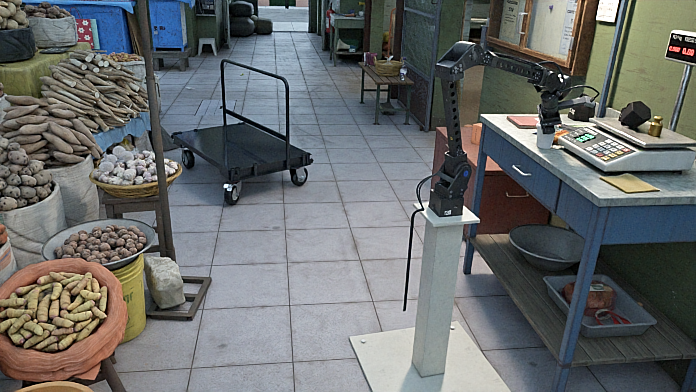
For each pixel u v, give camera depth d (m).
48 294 1.818
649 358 1.937
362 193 3.844
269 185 3.925
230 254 2.967
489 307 2.577
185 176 4.036
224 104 4.298
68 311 1.784
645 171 1.869
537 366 2.197
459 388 2.048
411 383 2.065
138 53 7.844
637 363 2.235
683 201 1.672
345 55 9.565
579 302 1.787
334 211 3.541
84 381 1.816
